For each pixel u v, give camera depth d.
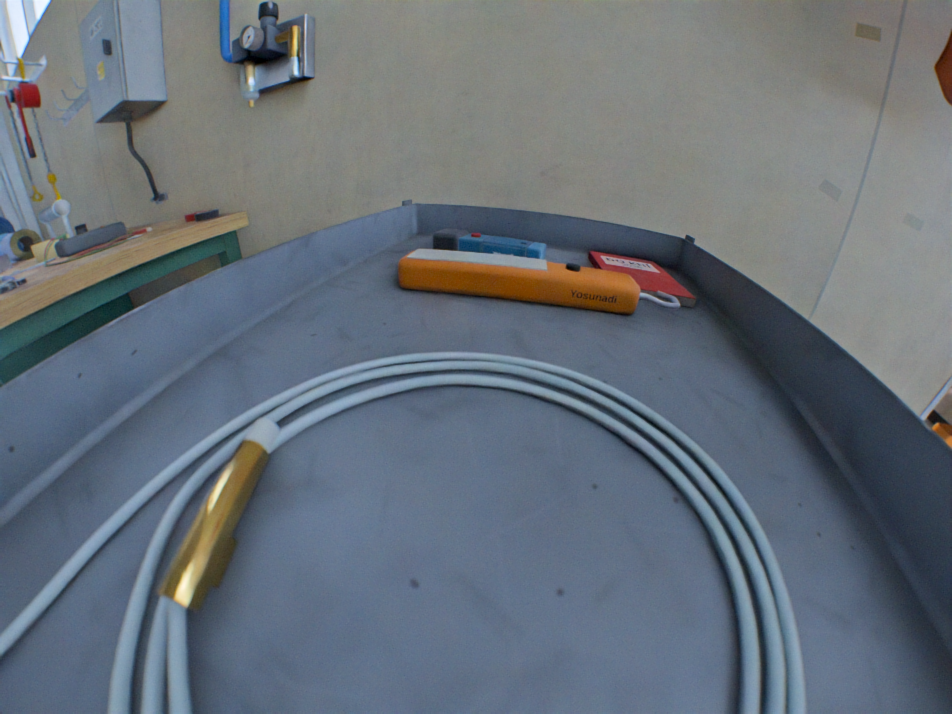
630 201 0.469
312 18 0.369
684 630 0.069
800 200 0.372
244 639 0.059
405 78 0.430
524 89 0.410
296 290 0.276
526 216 0.468
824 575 0.072
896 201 0.291
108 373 0.112
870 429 0.104
